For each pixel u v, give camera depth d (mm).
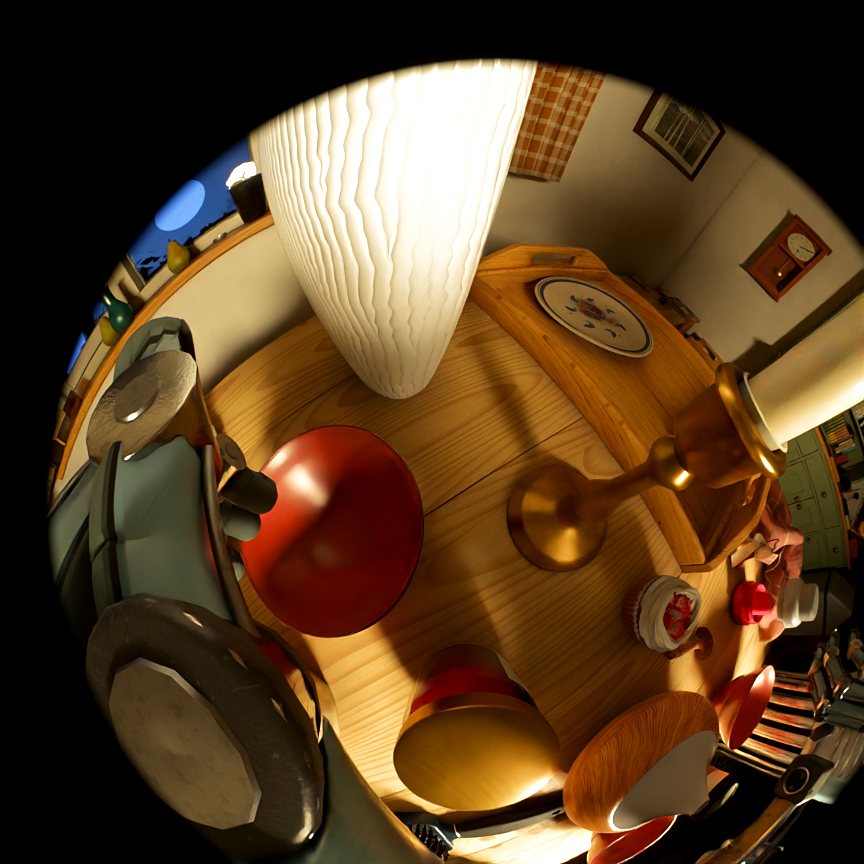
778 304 558
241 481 54
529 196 380
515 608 181
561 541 181
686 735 97
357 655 151
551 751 74
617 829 67
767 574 239
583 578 196
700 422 57
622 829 66
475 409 214
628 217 525
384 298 78
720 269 747
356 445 136
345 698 139
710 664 197
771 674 146
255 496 61
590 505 138
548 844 107
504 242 556
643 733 110
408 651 160
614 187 351
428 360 144
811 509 818
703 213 435
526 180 312
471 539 188
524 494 191
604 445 230
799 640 1260
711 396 53
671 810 55
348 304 82
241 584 141
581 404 225
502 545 191
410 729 69
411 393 195
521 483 198
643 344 265
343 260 55
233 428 167
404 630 163
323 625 106
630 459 211
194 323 177
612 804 78
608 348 238
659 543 217
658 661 189
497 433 212
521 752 73
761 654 217
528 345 233
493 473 203
